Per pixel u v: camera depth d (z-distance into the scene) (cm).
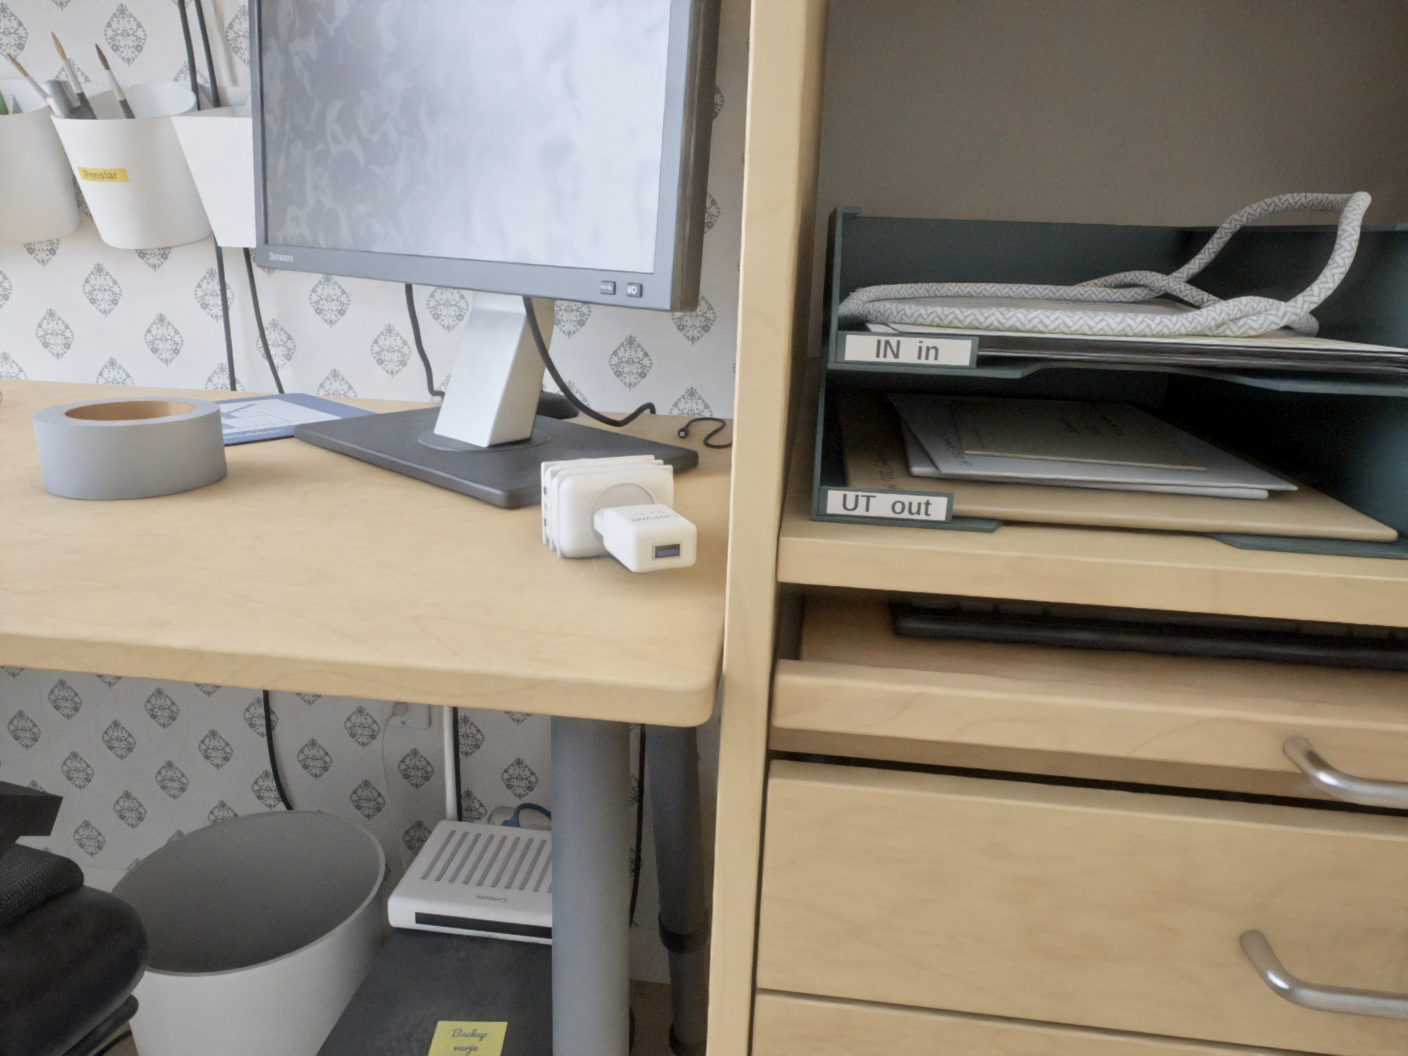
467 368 78.2
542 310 75.9
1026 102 90.2
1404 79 86.1
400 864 124.7
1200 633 47.1
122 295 107.3
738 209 96.9
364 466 74.5
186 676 43.5
